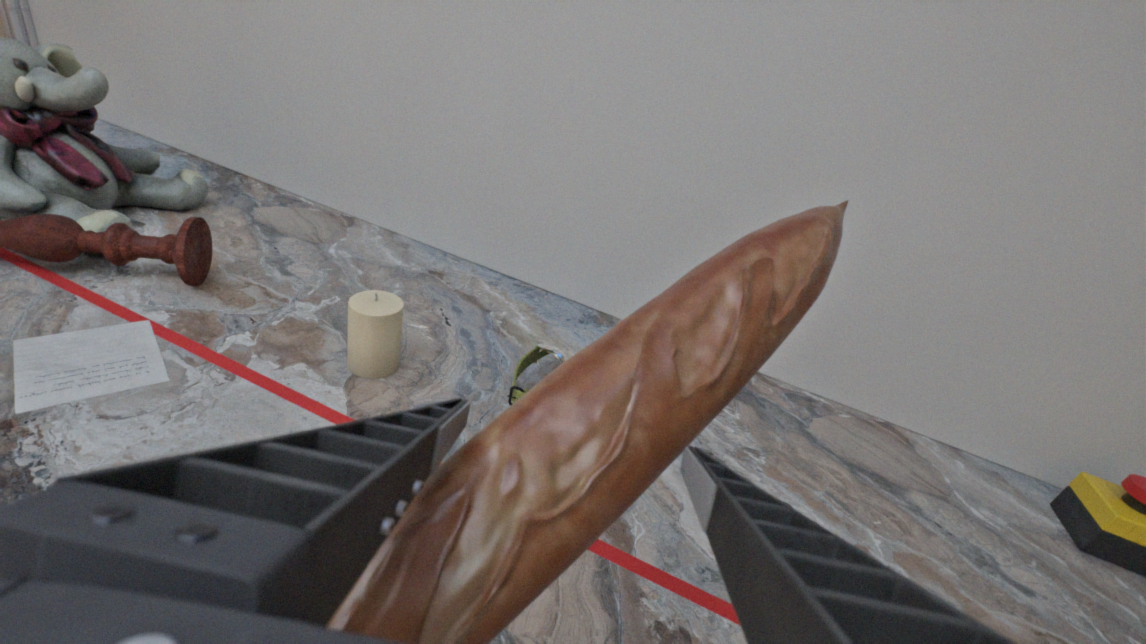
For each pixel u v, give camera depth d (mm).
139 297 525
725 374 189
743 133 578
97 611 51
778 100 554
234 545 68
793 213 592
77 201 585
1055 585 464
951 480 569
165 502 74
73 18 877
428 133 720
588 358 185
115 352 450
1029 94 480
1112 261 505
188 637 50
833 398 660
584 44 602
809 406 637
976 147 509
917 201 544
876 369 627
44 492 71
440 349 565
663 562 391
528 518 147
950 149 517
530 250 735
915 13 486
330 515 80
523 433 164
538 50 623
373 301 480
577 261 715
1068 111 474
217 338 498
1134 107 458
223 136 860
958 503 536
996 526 517
